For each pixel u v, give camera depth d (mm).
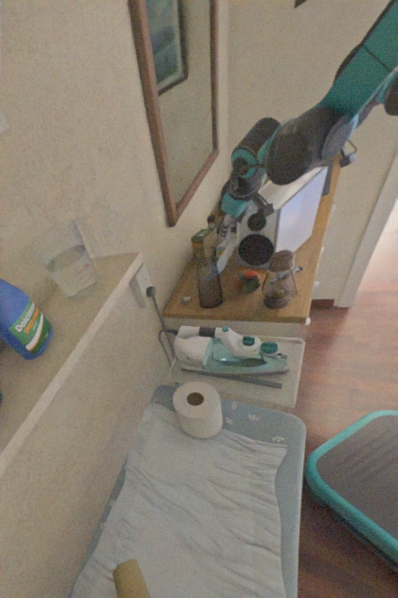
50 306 503
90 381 696
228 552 509
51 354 396
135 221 766
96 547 600
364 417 1089
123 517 615
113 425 828
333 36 1024
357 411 1308
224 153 1315
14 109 437
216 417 601
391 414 1064
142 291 801
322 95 1116
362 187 1257
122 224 715
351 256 1471
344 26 1005
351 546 1055
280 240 836
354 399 1344
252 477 564
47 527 640
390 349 1434
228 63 1154
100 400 748
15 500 546
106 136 618
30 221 481
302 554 1083
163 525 574
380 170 1201
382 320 1546
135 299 830
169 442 682
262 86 1160
